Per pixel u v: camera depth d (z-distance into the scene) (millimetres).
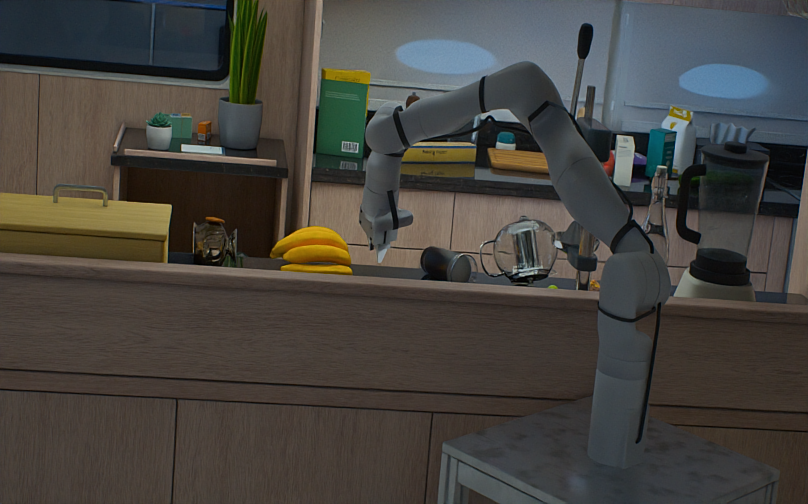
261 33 4734
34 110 4843
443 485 2541
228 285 2720
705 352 2881
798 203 4601
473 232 4498
